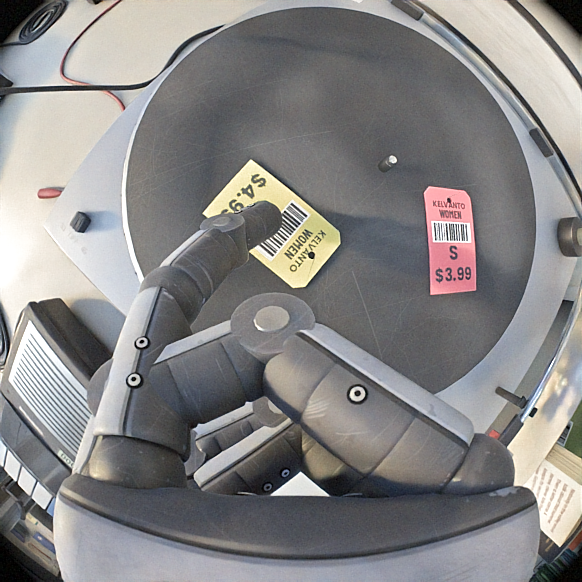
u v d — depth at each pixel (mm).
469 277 141
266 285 131
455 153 134
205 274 77
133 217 120
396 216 133
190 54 111
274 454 67
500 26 102
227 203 123
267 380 51
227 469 63
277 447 69
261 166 125
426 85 128
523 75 130
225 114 119
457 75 128
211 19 173
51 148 170
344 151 127
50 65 150
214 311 129
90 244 132
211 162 122
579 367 186
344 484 61
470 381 168
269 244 128
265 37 114
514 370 174
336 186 129
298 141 124
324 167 127
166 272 70
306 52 119
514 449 206
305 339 51
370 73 124
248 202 124
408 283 138
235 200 124
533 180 159
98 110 173
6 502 272
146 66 173
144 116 114
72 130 172
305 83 121
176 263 73
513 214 142
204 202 123
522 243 145
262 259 128
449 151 133
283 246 128
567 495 121
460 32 145
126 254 136
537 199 161
